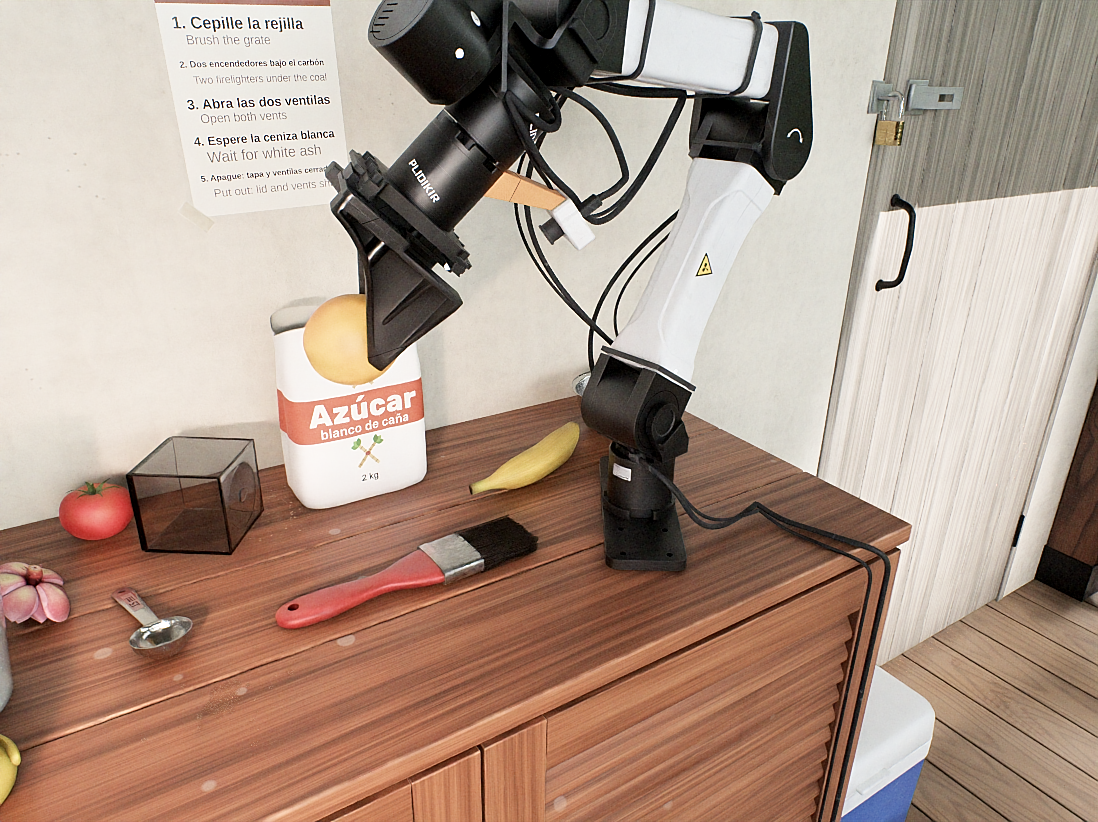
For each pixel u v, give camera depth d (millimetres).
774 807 810
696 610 637
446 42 456
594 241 986
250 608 627
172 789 470
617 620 623
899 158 1260
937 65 1234
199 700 536
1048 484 2045
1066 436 2004
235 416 811
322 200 784
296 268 794
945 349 1536
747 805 776
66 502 687
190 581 659
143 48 662
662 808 699
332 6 731
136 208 699
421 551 680
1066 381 1892
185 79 685
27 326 684
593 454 890
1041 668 1881
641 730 642
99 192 680
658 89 665
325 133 764
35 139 643
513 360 979
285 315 747
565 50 498
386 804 499
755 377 1248
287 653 581
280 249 779
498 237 909
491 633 606
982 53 1286
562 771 602
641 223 1017
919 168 1298
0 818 450
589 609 635
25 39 618
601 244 993
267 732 512
